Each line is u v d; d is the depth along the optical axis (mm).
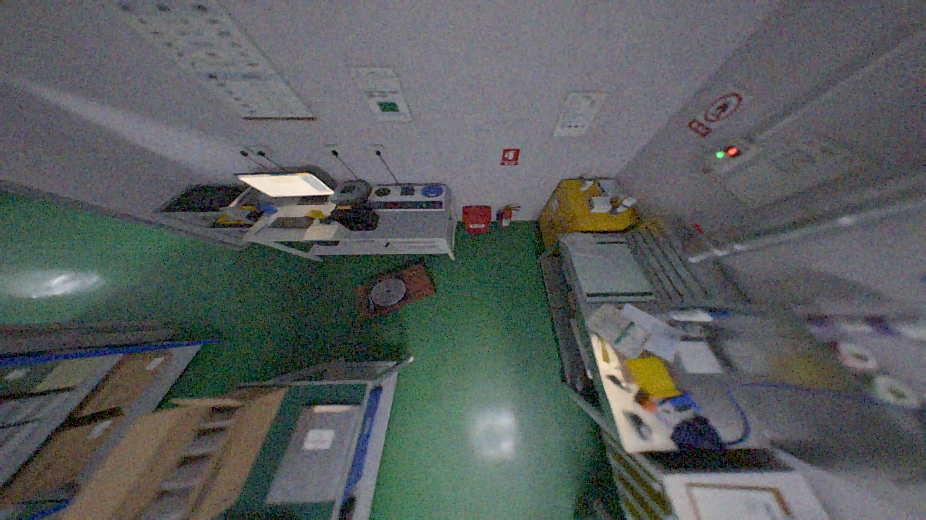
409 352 1577
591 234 1422
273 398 848
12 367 1019
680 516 632
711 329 978
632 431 801
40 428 969
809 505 647
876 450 571
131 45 838
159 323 1656
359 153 1416
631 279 1224
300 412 861
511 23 792
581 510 1113
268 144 1330
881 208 508
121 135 1247
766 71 790
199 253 2124
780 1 747
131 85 981
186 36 809
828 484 662
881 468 564
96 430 1156
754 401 827
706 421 805
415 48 862
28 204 2555
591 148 1405
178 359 1432
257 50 855
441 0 731
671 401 844
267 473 755
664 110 1147
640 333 1023
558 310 1631
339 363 1395
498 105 1104
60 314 1732
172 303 1798
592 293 1167
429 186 1640
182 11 743
